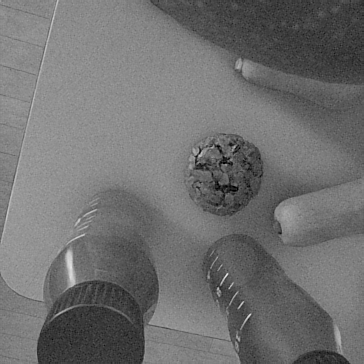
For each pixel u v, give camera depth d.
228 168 0.363
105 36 0.354
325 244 0.413
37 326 1.169
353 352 0.441
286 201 0.375
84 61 0.356
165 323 0.409
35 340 1.177
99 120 0.366
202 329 0.415
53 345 0.170
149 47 0.360
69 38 0.351
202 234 0.396
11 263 0.380
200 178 0.365
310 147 0.393
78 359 0.172
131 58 0.360
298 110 0.385
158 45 0.360
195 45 0.364
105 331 0.172
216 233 0.398
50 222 0.378
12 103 1.052
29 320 1.164
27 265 0.383
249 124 0.382
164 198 0.386
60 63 0.354
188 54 0.364
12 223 0.374
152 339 1.217
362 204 0.357
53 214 0.377
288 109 0.384
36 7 1.017
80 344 0.171
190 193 0.376
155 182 0.382
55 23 0.347
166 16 0.356
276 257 0.410
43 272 0.385
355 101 0.335
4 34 1.020
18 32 1.023
